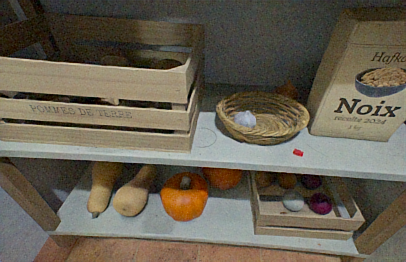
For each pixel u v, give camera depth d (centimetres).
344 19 44.9
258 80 75.0
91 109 43.8
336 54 45.5
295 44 66.9
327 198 75.9
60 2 64.1
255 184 74.0
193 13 63.2
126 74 38.2
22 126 48.2
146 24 61.1
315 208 77.6
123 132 47.1
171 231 74.2
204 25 60.1
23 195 61.7
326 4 60.2
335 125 52.8
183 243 83.4
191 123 50.3
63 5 64.5
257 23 63.8
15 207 70.7
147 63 68.3
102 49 61.1
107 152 49.6
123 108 43.0
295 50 68.0
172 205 70.8
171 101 41.0
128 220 76.8
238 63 71.6
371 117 50.1
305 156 50.2
